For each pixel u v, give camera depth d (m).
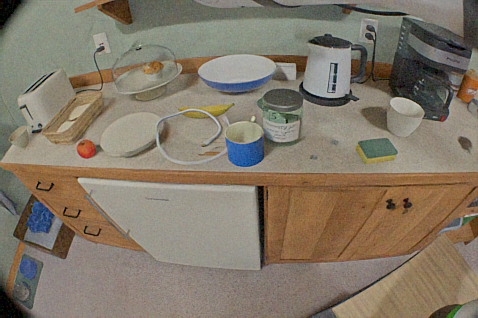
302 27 0.841
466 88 0.796
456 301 0.341
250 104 0.809
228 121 0.731
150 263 1.287
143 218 0.822
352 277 1.180
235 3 0.226
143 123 0.737
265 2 0.198
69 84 0.886
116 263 1.271
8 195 1.201
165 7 0.785
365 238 0.920
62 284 1.109
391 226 0.857
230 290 1.176
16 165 0.662
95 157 0.665
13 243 1.162
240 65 0.931
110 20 0.807
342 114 0.756
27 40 0.802
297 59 0.934
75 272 1.190
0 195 1.061
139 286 1.174
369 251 1.070
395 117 0.632
